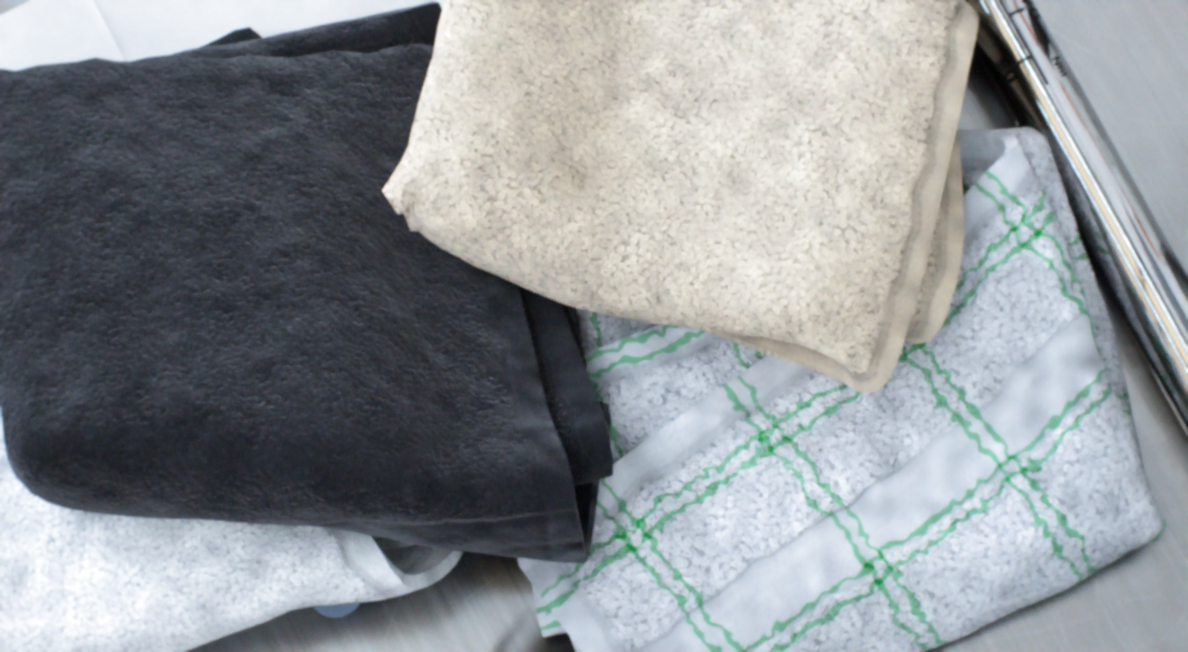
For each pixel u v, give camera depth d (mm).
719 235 967
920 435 984
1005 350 983
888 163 973
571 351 979
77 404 933
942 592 975
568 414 968
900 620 975
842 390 988
